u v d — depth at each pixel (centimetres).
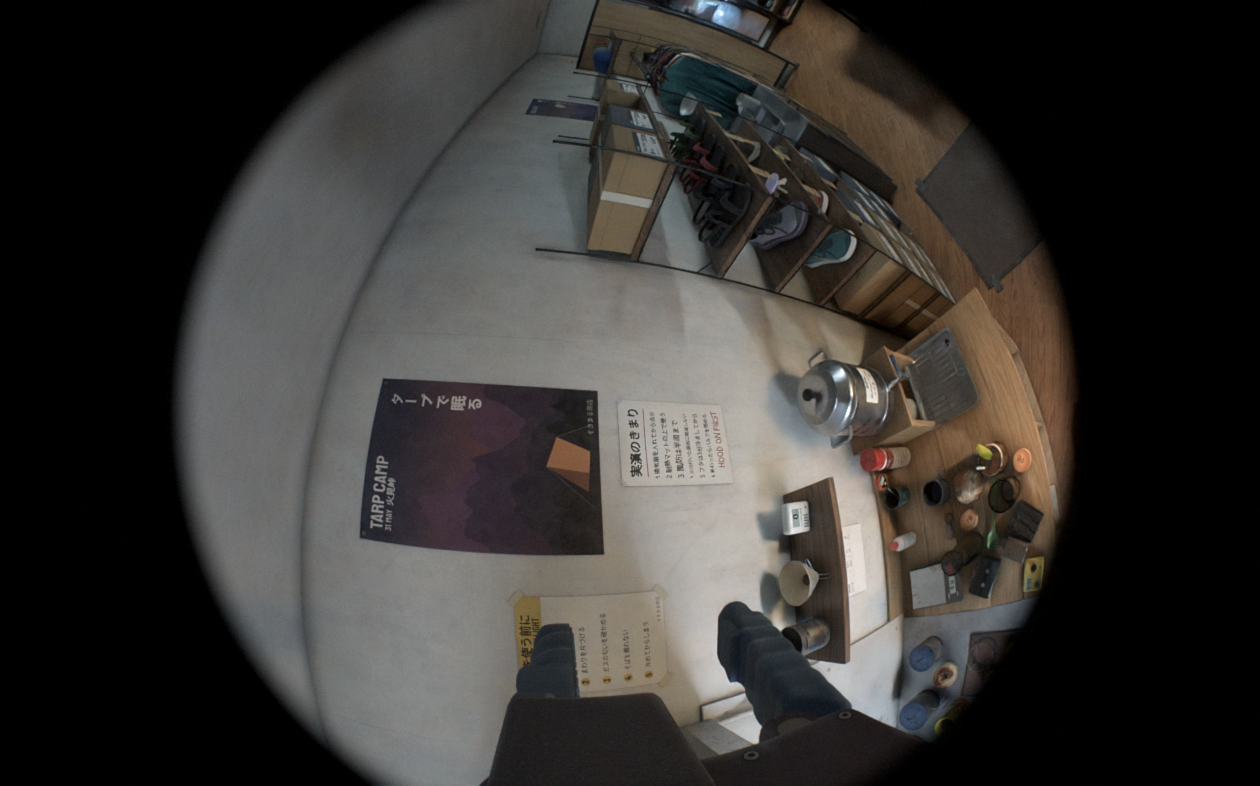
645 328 94.0
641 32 181.3
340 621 44.9
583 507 70.4
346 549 52.0
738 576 72.4
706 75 153.3
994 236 87.2
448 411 70.5
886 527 88.3
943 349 76.0
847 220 101.1
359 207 62.2
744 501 80.7
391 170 72.5
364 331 71.6
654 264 103.1
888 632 73.0
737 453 85.6
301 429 52.8
